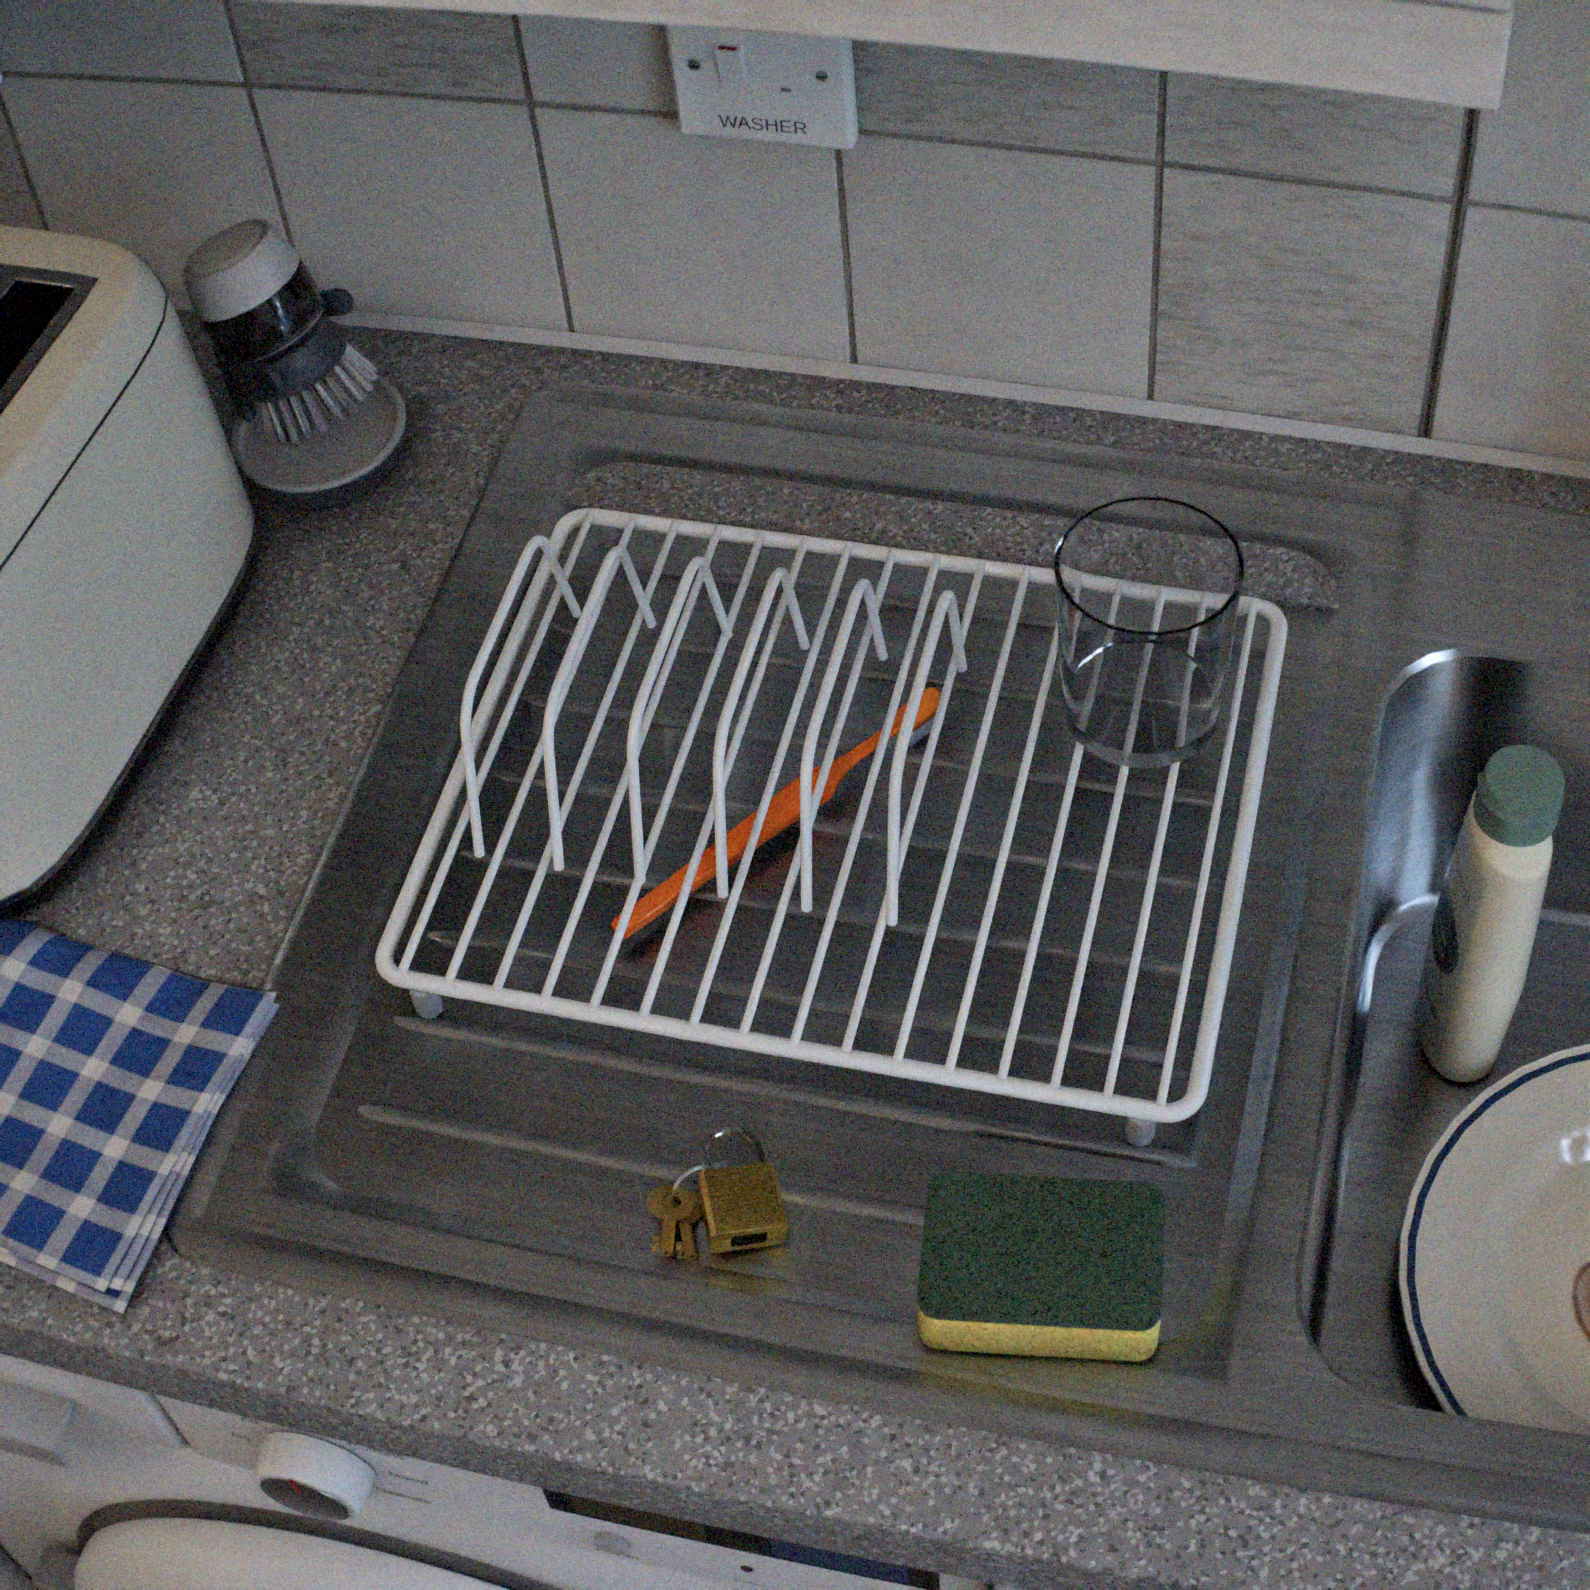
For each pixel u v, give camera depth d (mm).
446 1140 981
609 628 1141
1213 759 1072
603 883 1054
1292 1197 931
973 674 1112
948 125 1095
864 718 1100
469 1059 1004
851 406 1219
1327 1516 854
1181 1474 868
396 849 1066
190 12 1144
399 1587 1111
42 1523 1285
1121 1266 886
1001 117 1084
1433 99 665
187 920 1053
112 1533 1208
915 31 692
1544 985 1182
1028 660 1114
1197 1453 869
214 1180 969
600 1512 998
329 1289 937
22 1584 1403
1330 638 1106
